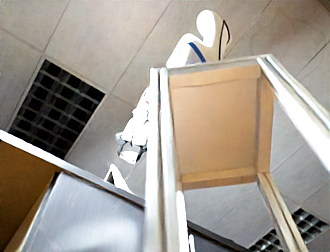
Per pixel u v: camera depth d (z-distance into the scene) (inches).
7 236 40.30
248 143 35.08
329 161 17.47
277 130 111.77
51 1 86.00
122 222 34.32
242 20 90.53
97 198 34.67
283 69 26.58
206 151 35.49
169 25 90.59
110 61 95.88
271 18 90.55
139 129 49.23
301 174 123.56
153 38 92.48
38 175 34.99
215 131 34.05
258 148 33.70
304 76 100.76
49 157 34.46
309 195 130.16
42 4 86.33
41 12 87.47
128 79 99.29
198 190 126.33
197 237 40.41
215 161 36.32
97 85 99.93
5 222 38.89
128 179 121.90
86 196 33.89
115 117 106.67
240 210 133.49
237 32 92.37
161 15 89.96
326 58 97.71
